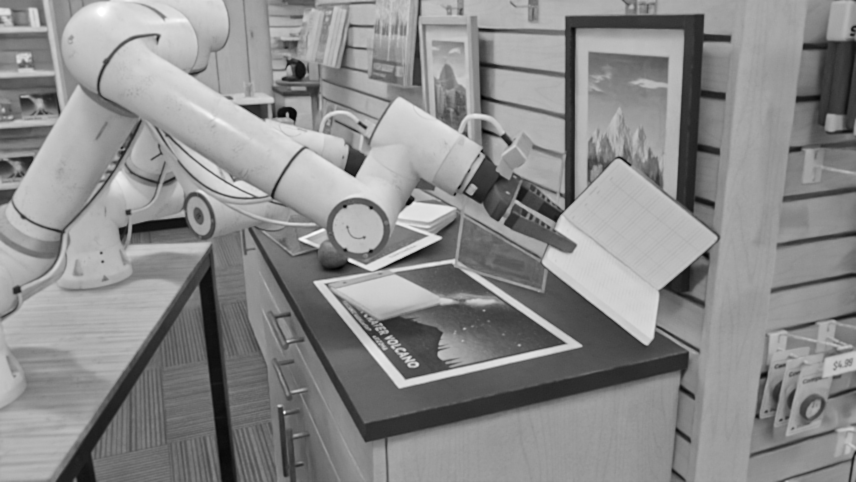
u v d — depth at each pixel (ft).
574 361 3.499
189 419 8.575
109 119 3.347
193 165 3.798
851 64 3.306
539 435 3.437
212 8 4.396
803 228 3.763
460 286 4.480
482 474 3.371
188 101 2.841
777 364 3.834
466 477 3.341
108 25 2.863
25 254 3.534
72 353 3.874
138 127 3.392
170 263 5.267
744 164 3.247
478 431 3.297
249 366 9.849
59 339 4.046
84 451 3.181
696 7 3.301
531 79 4.767
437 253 5.105
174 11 3.429
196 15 4.306
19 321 4.297
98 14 2.897
